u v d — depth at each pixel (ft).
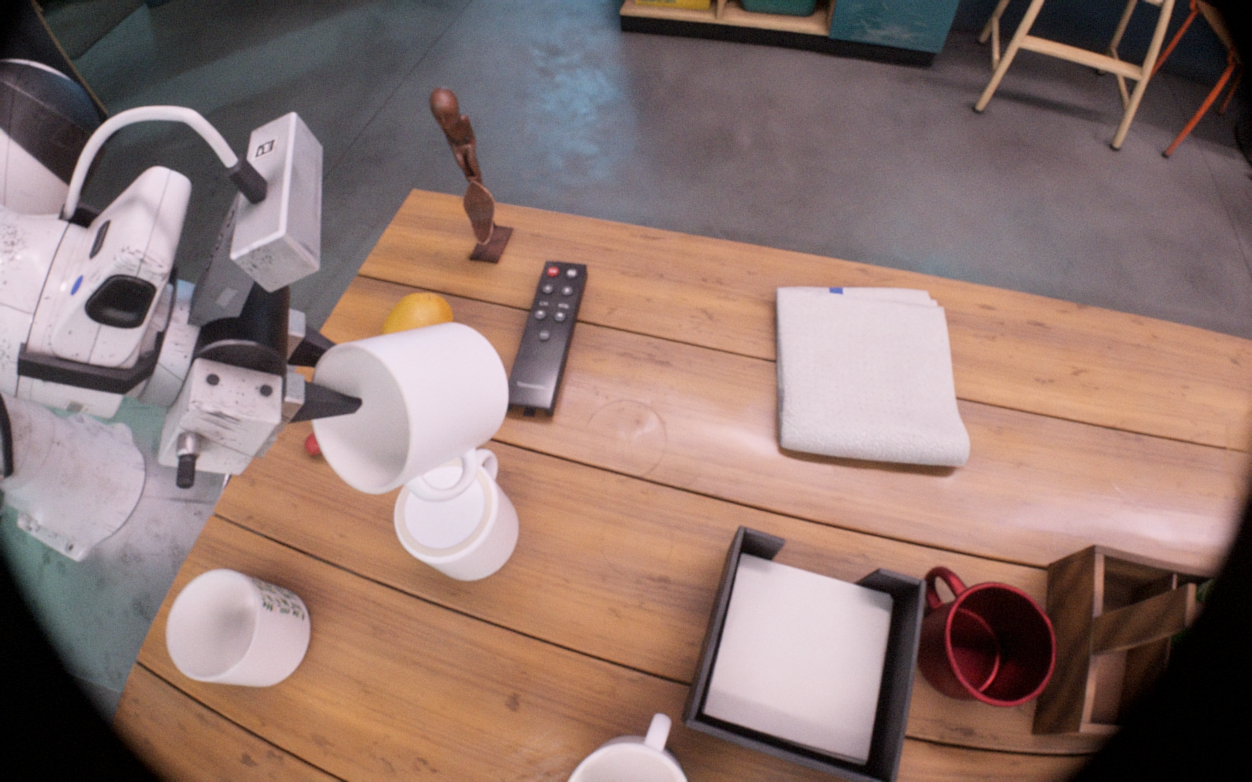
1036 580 1.541
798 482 1.779
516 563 1.694
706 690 1.356
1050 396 1.871
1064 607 1.402
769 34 7.363
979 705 1.372
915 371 1.892
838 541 1.667
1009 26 7.255
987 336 2.028
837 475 1.783
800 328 2.028
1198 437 1.719
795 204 5.792
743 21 7.170
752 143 6.371
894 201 5.732
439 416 1.045
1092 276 5.037
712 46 7.552
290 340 1.086
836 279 2.222
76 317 0.705
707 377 2.013
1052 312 2.064
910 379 1.879
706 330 2.126
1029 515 1.652
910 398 1.839
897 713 1.190
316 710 1.472
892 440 1.725
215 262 0.807
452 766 1.386
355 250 5.828
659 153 6.374
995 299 2.117
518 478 1.847
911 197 5.750
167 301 0.870
